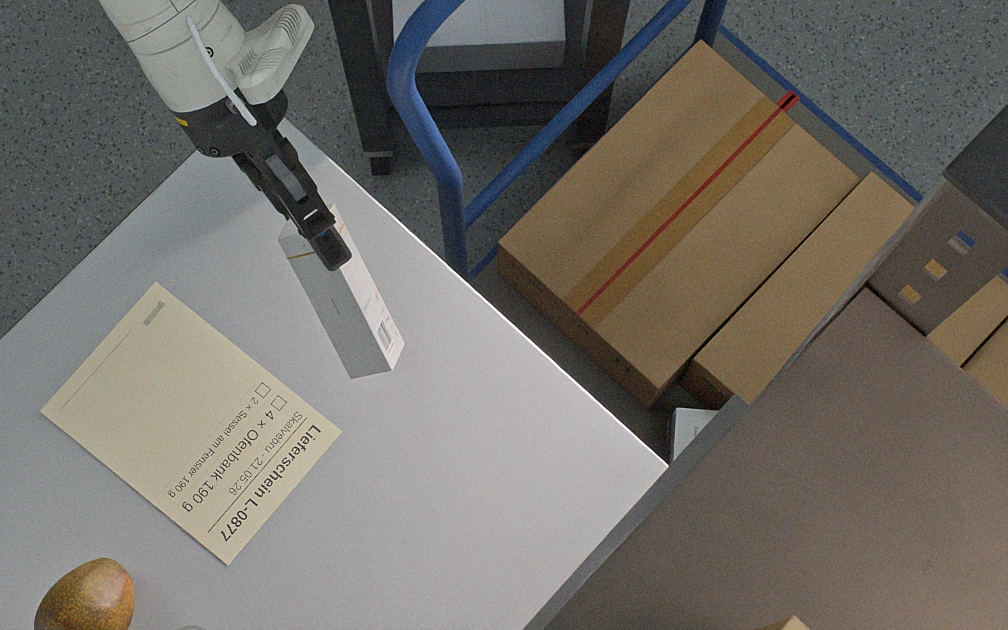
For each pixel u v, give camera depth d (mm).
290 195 1424
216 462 1729
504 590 1706
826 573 893
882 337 914
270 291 1759
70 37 2750
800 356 912
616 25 2178
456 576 1709
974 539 896
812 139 2343
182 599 1707
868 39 2742
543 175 2708
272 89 1371
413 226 2695
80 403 1740
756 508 899
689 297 2307
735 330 2284
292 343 1749
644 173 2336
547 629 889
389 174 2677
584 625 889
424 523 1718
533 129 2721
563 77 2506
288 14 1409
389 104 2500
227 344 1749
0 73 2740
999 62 2734
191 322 1753
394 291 1758
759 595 892
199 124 1418
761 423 906
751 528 897
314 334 1751
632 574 894
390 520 1719
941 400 908
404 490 1724
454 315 1753
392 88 1777
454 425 1734
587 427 1733
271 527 1718
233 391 1741
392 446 1731
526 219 2326
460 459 1729
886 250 741
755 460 903
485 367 1744
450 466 1727
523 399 1738
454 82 2505
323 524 1718
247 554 1714
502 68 2502
